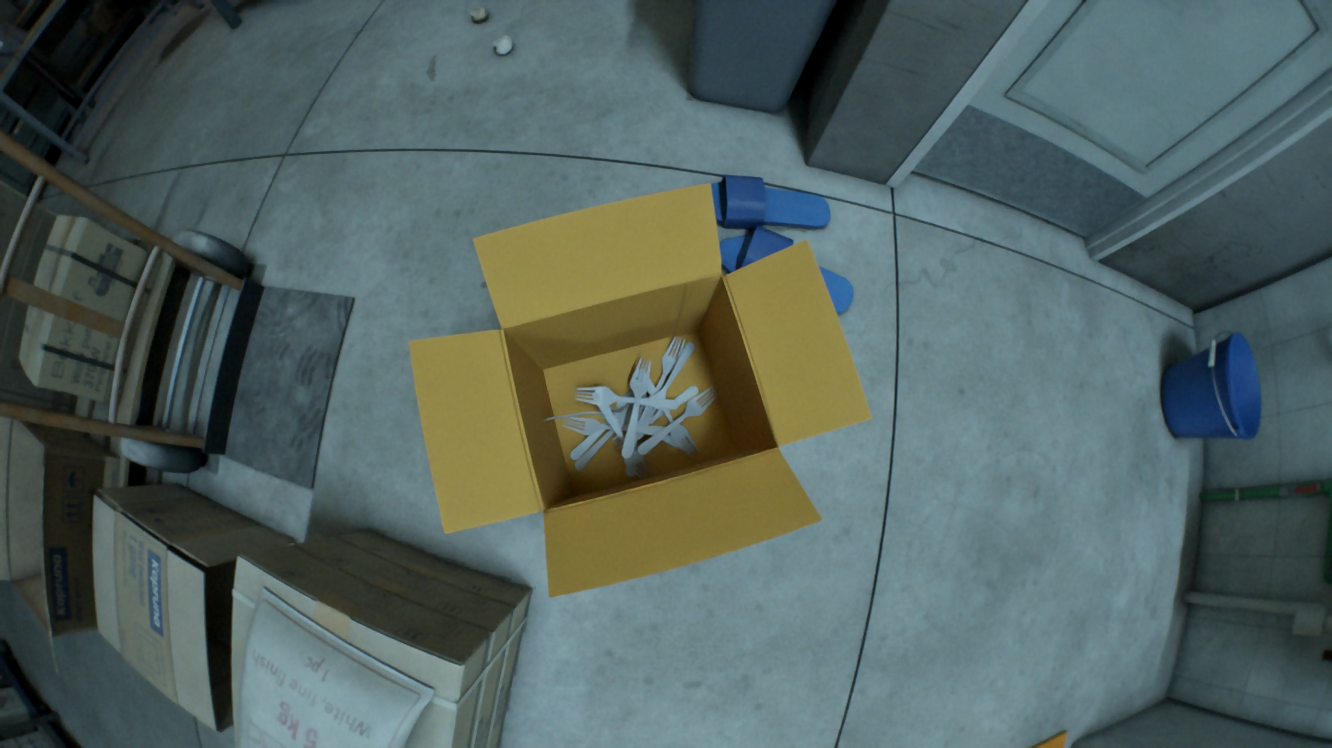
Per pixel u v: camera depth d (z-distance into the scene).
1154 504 0.753
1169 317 0.871
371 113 0.903
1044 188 0.789
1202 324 0.835
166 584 0.439
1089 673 0.663
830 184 0.883
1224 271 0.649
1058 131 0.624
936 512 0.750
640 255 0.533
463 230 0.838
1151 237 0.701
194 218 0.842
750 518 0.444
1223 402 0.582
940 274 0.850
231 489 0.712
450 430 0.480
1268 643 0.335
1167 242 0.686
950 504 0.754
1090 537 0.738
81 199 0.313
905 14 0.480
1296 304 0.447
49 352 0.400
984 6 0.415
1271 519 0.469
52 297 0.303
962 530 0.743
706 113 0.911
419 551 0.705
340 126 0.896
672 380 0.758
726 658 0.692
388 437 0.752
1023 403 0.799
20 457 0.385
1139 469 0.773
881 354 0.810
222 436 0.713
